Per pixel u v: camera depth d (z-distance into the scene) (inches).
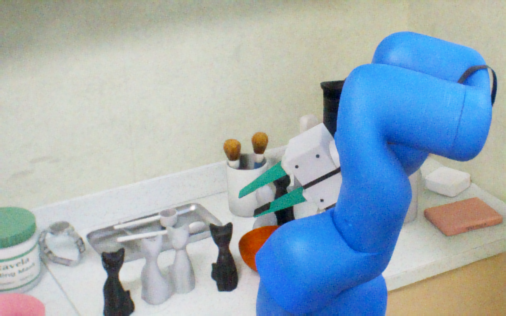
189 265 69.98
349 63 86.58
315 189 67.40
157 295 68.74
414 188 78.00
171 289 69.78
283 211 77.74
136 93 77.75
